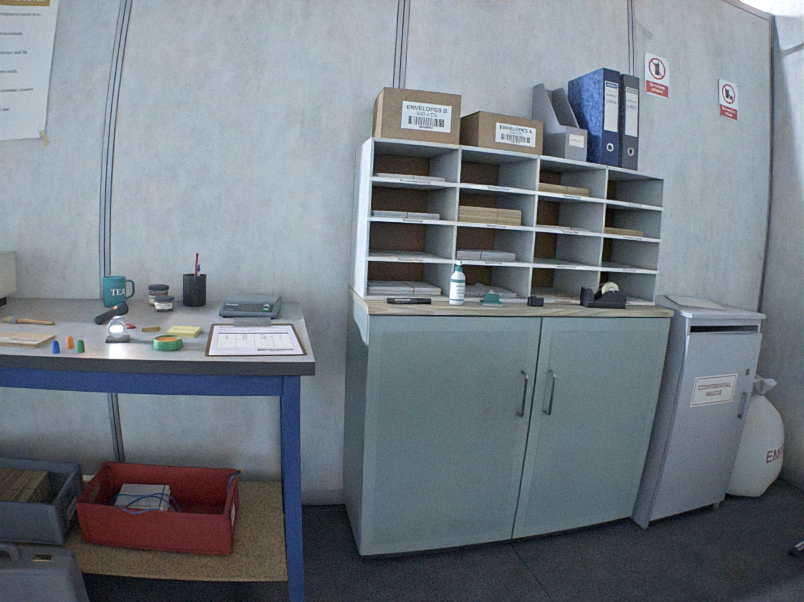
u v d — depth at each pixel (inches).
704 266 90.29
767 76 87.55
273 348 46.86
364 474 61.91
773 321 93.06
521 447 66.42
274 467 77.52
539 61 75.82
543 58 75.87
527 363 64.34
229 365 42.64
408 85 72.05
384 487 62.82
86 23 59.16
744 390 73.42
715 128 85.98
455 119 62.54
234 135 67.81
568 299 69.46
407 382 61.01
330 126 70.66
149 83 63.47
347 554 67.73
